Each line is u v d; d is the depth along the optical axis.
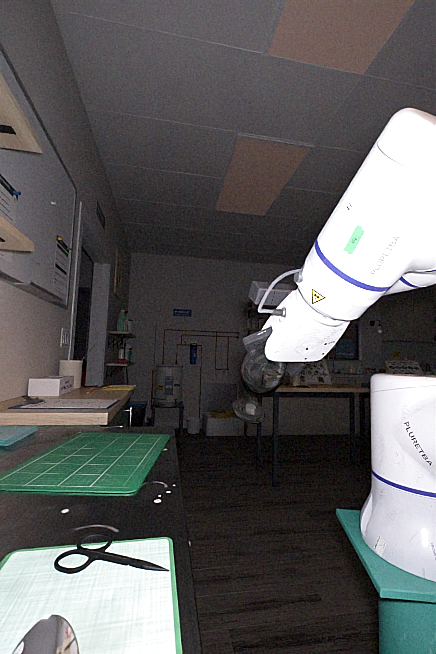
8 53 1.134
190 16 1.530
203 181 2.959
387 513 0.505
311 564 1.721
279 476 3.006
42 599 0.263
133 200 3.353
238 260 5.310
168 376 4.512
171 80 1.887
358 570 1.684
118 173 2.869
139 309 4.981
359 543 0.532
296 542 1.925
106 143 2.467
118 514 0.412
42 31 1.406
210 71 1.820
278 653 1.194
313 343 0.437
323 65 1.749
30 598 0.264
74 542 0.348
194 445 3.979
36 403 1.143
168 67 1.803
